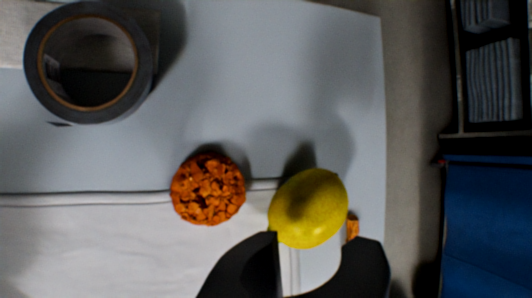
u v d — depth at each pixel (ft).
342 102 1.096
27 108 0.775
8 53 0.755
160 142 0.901
